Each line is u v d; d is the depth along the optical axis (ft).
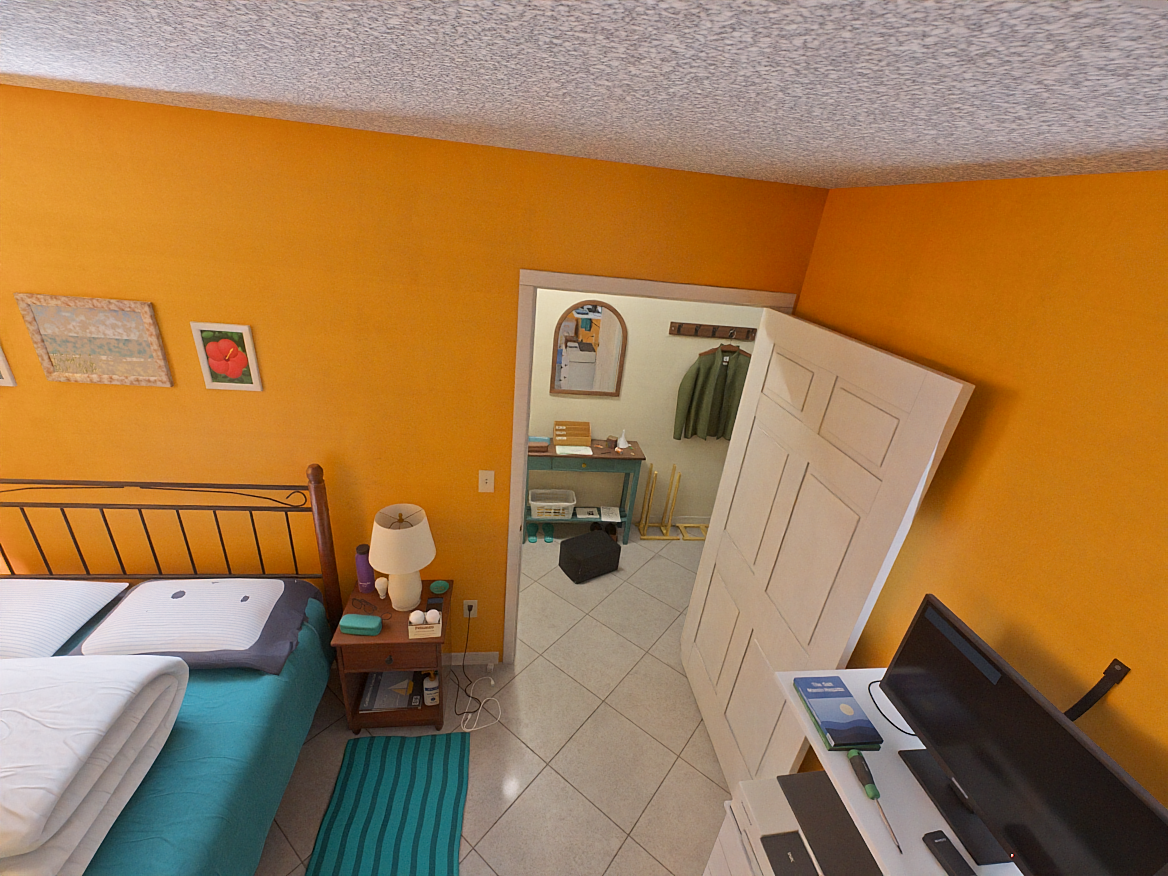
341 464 7.160
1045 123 2.350
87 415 6.440
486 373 6.830
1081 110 2.099
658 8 1.552
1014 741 3.270
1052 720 3.052
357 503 7.466
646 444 12.882
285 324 6.245
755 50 1.819
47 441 6.523
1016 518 3.887
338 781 7.099
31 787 3.820
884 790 3.758
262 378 6.500
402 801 6.956
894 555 4.648
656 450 12.996
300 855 6.299
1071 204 3.582
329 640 7.510
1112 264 3.326
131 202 5.502
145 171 5.395
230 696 5.769
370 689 8.025
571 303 11.085
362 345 6.469
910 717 4.092
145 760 4.886
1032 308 3.823
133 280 5.834
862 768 3.795
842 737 4.022
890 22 1.474
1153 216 3.122
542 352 11.493
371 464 7.216
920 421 4.309
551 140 4.709
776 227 6.443
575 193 5.990
